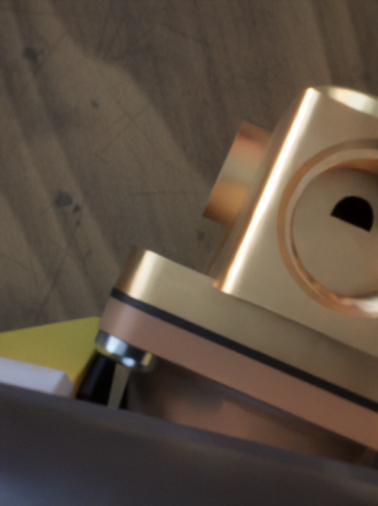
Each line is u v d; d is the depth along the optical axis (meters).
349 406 0.123
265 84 0.191
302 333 0.124
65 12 0.191
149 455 0.056
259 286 0.114
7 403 0.060
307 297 0.114
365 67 0.192
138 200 0.190
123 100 0.190
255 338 0.123
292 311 0.114
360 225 0.133
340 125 0.115
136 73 0.190
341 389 0.123
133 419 0.094
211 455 0.059
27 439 0.055
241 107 0.191
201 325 0.123
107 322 0.125
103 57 0.190
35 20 0.190
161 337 0.123
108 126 0.190
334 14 0.192
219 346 0.123
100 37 0.191
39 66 0.190
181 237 0.189
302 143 0.115
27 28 0.190
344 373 0.124
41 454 0.054
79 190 0.189
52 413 0.061
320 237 0.128
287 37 0.191
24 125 0.190
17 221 0.189
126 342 0.124
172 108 0.190
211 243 0.190
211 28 0.191
